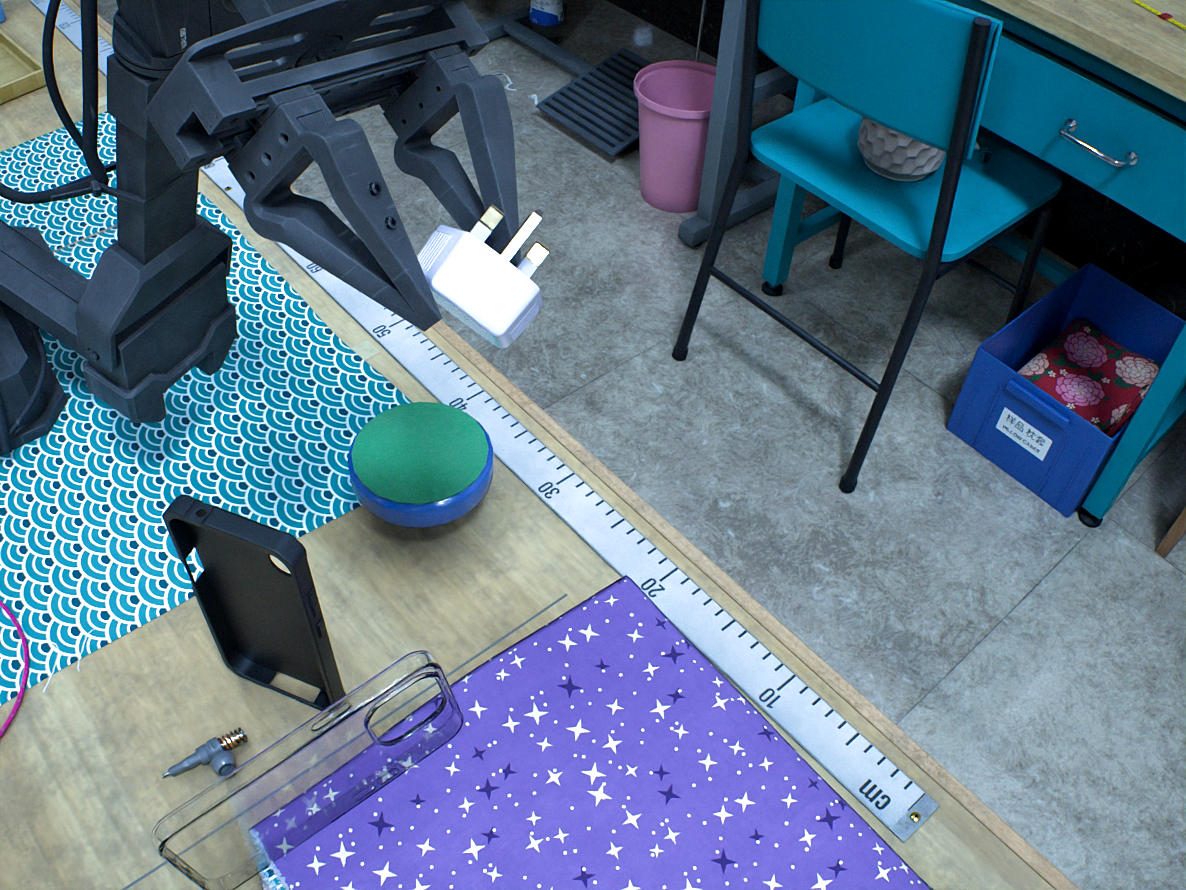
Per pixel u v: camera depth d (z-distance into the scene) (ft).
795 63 4.738
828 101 5.729
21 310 2.183
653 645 1.859
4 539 2.126
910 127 4.435
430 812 1.659
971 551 5.522
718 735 1.746
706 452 5.930
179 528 1.648
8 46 3.574
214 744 1.809
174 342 2.022
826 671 2.005
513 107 8.387
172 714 1.882
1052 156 4.749
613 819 1.648
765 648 2.030
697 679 1.822
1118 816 4.502
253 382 2.470
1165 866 4.333
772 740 1.755
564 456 2.353
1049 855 4.378
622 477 5.782
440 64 1.311
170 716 1.879
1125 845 4.405
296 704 1.912
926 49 4.122
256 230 1.205
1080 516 5.682
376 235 1.154
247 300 2.669
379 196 1.155
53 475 2.251
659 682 1.806
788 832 1.638
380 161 7.791
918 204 5.067
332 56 1.300
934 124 4.344
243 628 1.861
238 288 2.701
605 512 2.244
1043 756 4.710
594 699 1.783
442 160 1.394
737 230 7.364
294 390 2.457
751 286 6.946
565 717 1.763
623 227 7.328
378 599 2.077
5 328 2.308
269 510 2.213
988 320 6.831
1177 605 5.314
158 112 1.089
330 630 2.024
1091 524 5.644
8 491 2.214
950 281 7.093
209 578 1.769
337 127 1.113
